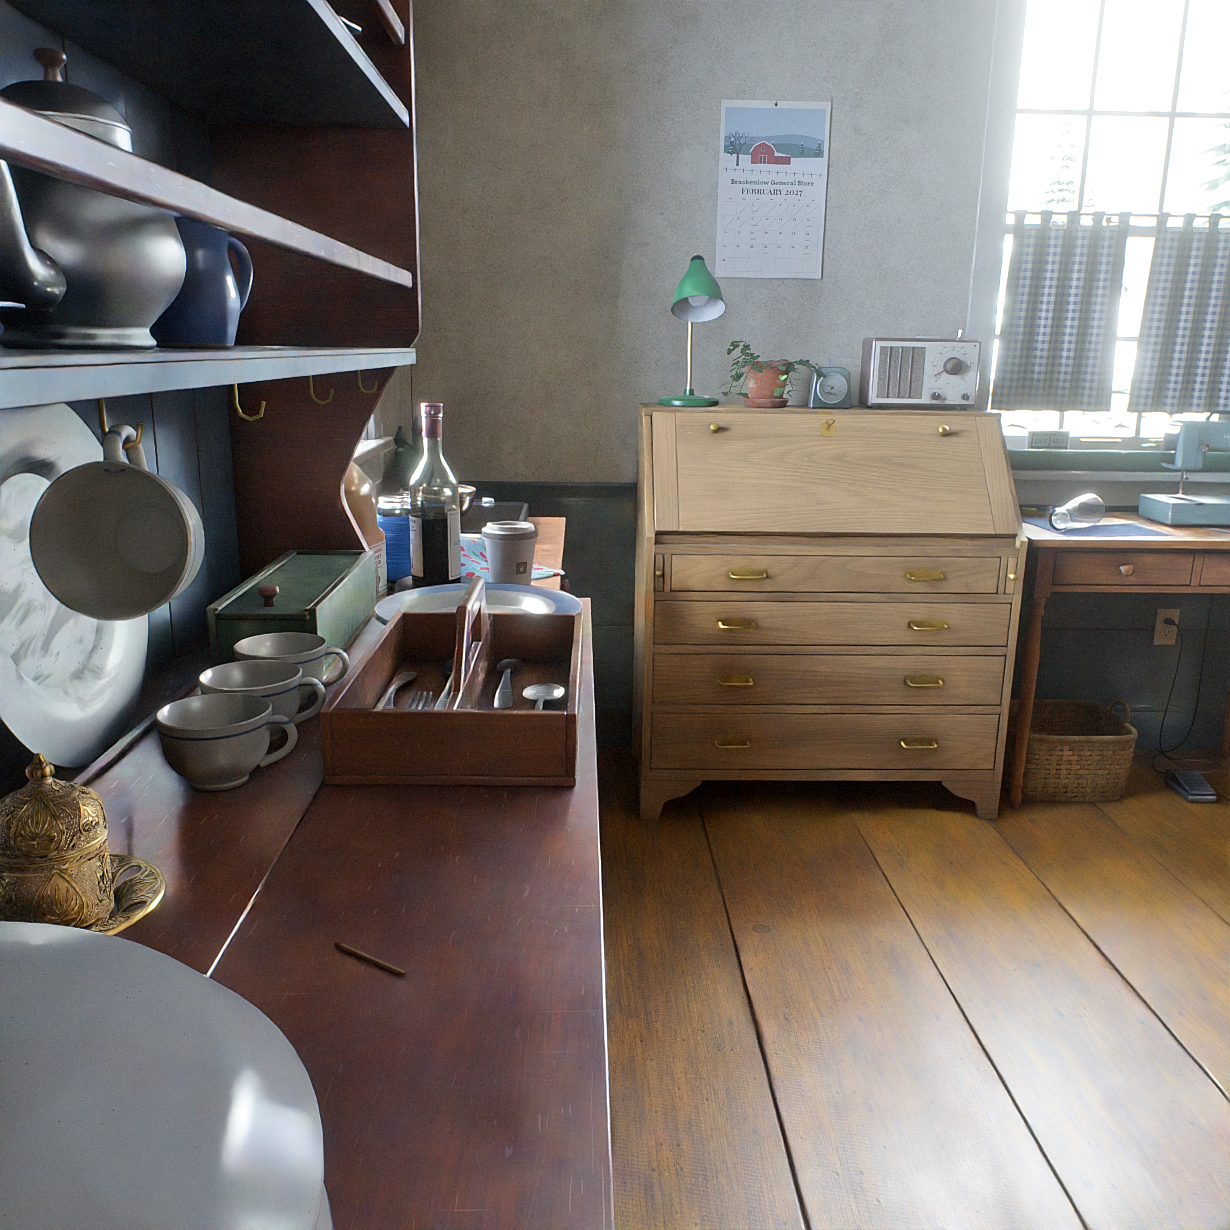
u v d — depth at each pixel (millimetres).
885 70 2908
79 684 943
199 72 1088
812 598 2712
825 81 2910
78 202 611
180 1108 246
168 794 866
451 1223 448
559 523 2459
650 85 2898
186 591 1281
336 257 968
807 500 2713
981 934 2308
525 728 879
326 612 1170
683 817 2859
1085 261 3064
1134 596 3291
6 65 873
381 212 1379
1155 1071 1876
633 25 2861
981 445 2800
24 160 429
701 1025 1983
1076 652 3330
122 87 1093
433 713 875
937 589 2717
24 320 636
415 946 653
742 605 2710
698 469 2740
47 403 441
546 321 3040
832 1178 1622
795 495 2718
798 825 2821
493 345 3051
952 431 2815
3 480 858
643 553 2785
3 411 845
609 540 3196
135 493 644
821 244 3007
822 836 2760
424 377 3066
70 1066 243
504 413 3098
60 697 903
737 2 2856
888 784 3097
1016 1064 1888
